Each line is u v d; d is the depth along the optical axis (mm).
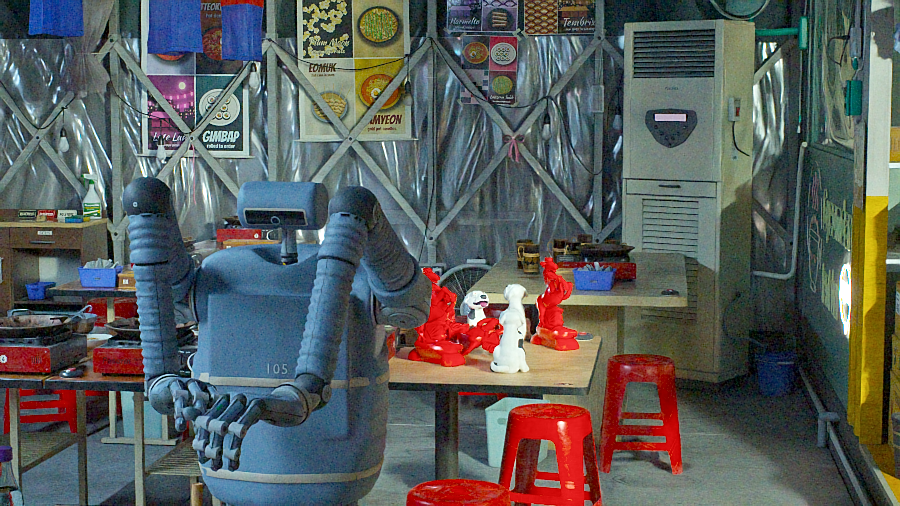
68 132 9609
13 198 10886
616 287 6705
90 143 9595
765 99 10067
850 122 8548
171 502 5978
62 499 6022
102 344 5047
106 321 7690
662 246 8321
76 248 8812
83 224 8806
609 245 7164
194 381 3165
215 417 2914
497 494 4324
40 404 6987
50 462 6635
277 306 3628
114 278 6764
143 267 3327
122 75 9523
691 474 6429
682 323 8276
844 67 8524
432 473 6444
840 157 6711
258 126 9429
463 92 8948
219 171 9115
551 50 10238
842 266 6675
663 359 6571
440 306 4682
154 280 3334
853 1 8483
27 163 10845
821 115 8276
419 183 10453
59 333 4805
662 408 6430
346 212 3250
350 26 8980
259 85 9403
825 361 7326
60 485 6240
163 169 9151
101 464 6600
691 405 7880
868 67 5841
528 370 4593
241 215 3663
